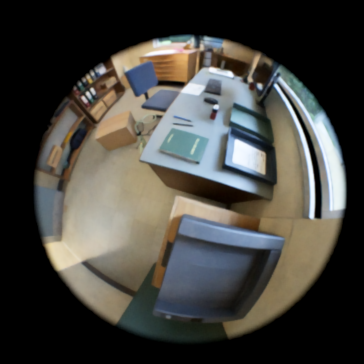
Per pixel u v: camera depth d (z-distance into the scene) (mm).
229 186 501
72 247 952
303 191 277
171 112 554
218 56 941
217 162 499
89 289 511
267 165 508
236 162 497
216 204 1204
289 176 378
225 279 288
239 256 306
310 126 268
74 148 1131
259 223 530
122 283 941
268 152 527
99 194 1162
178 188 1040
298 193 304
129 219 1130
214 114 506
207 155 503
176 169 487
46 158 614
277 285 215
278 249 256
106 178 1207
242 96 642
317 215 206
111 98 1324
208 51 617
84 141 1247
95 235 1053
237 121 558
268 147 512
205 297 269
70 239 977
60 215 985
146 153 494
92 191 1163
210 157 502
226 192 665
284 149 427
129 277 976
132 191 1192
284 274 219
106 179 1204
